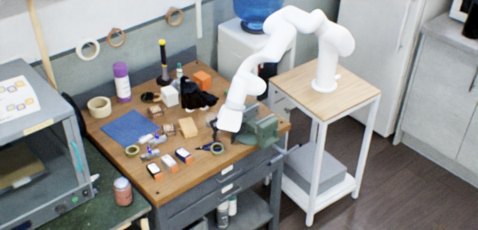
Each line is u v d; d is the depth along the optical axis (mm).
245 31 2855
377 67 3397
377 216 3137
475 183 3322
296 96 2681
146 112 2582
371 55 3393
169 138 2439
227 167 2387
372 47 3360
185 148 2388
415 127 3405
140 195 2198
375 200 3231
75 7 2355
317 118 2580
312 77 2808
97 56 2557
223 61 3022
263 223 2893
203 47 2995
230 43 2892
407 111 3400
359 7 3308
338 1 3629
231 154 2361
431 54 3089
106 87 2620
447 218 3134
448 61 3025
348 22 3427
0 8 2149
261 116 2566
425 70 3166
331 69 2640
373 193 3274
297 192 3068
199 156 2349
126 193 2099
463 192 3291
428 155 3509
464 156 3215
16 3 2179
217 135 2458
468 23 2858
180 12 2654
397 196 3258
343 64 3616
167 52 2836
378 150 3570
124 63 2547
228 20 3019
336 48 2453
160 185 2214
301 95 2688
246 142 2401
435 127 3286
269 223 3001
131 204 2161
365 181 3351
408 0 2951
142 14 2607
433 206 3202
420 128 3378
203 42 2975
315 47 3724
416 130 3409
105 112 2541
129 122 2519
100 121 2527
